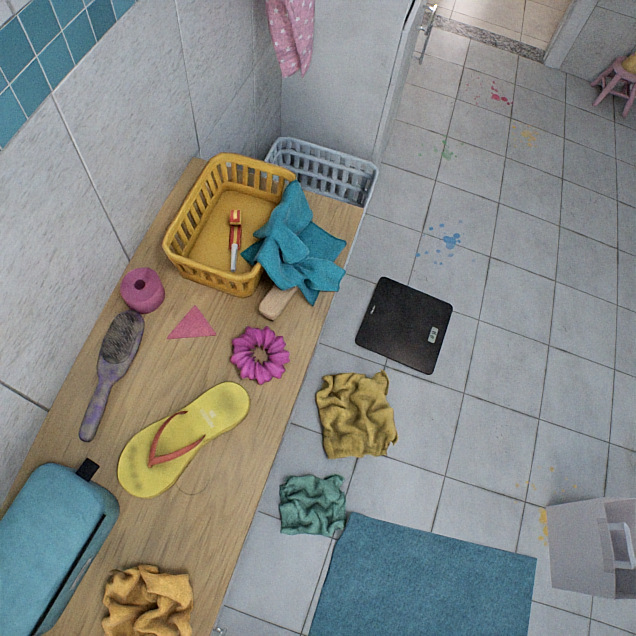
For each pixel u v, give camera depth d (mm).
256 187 923
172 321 826
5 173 495
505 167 2141
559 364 1737
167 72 759
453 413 1634
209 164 864
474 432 1609
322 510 1455
